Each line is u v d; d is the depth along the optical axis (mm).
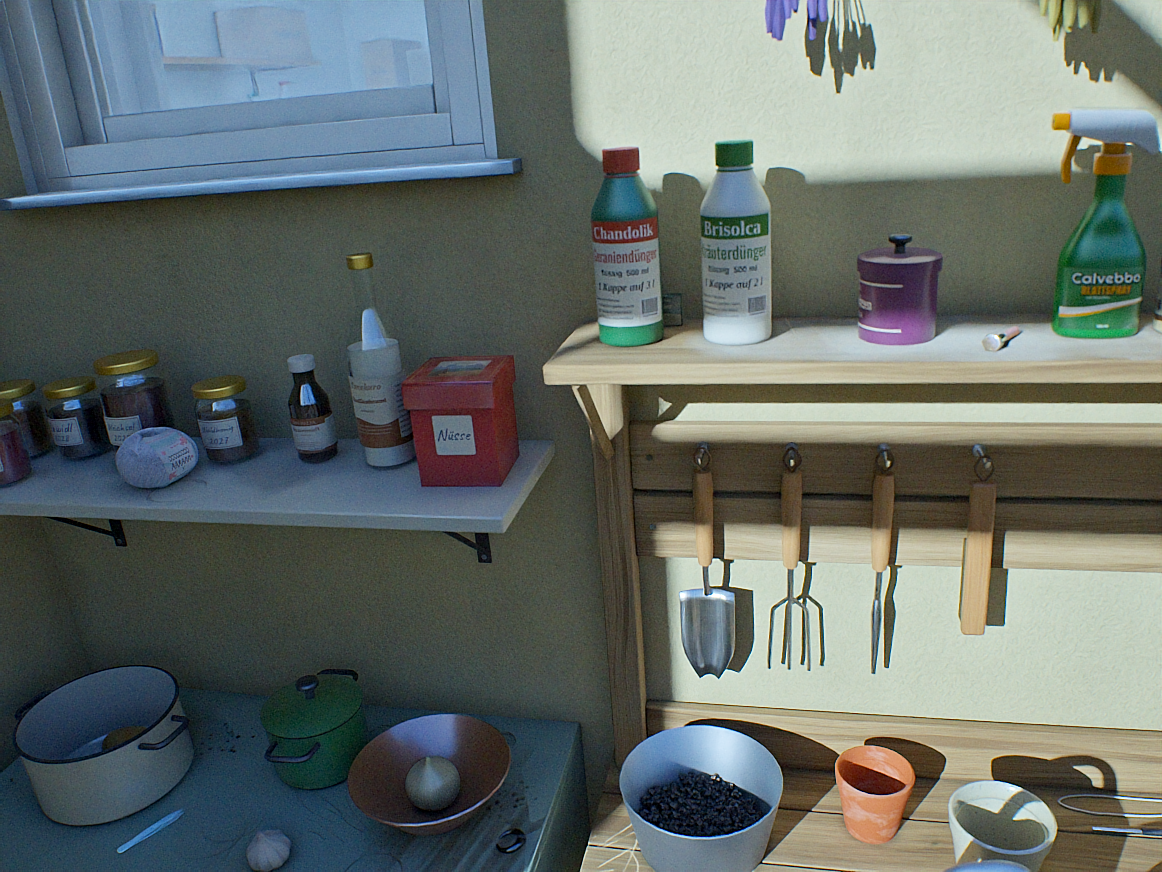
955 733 1232
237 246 1220
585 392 1008
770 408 1144
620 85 1042
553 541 1282
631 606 1236
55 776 1203
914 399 1101
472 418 1061
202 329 1278
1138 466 1050
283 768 1275
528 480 1105
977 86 964
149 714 1427
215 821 1237
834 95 997
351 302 1214
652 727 1336
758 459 1148
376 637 1414
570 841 1328
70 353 1343
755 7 982
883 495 1096
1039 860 1015
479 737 1292
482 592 1340
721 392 1150
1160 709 1180
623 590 1230
